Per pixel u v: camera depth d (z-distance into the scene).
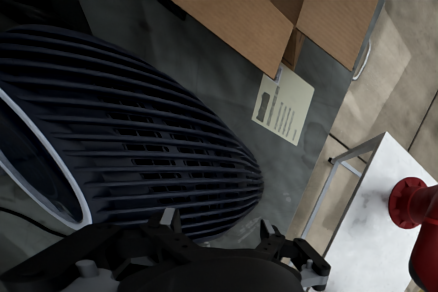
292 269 0.138
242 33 0.289
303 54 0.441
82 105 0.154
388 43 1.219
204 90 0.394
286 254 0.178
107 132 0.165
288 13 0.403
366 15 0.339
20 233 0.358
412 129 1.504
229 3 0.277
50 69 0.148
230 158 0.241
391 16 1.173
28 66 0.143
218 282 0.072
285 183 0.522
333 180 1.381
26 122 0.142
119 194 0.183
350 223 0.680
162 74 0.206
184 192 0.206
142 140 0.173
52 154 0.151
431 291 0.449
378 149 0.626
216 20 0.272
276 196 0.524
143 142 0.177
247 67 0.409
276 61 0.317
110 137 0.162
